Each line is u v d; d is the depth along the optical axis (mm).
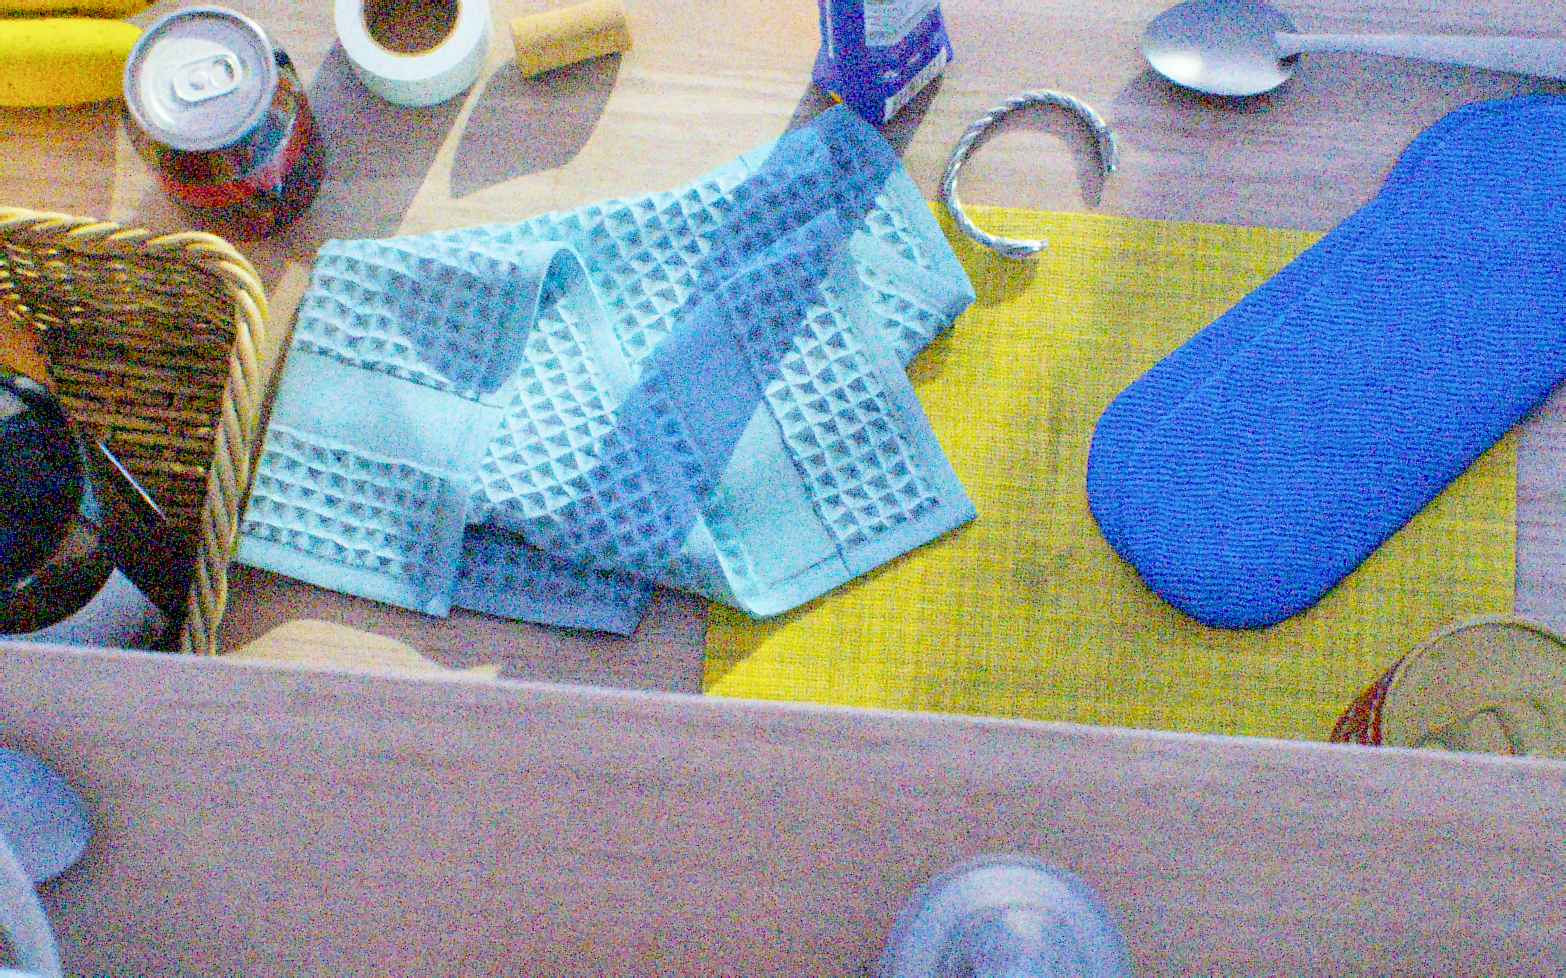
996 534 1113
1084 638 1104
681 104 1156
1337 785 598
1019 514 1115
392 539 1109
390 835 596
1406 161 1147
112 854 596
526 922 592
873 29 1073
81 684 604
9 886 546
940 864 595
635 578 1105
